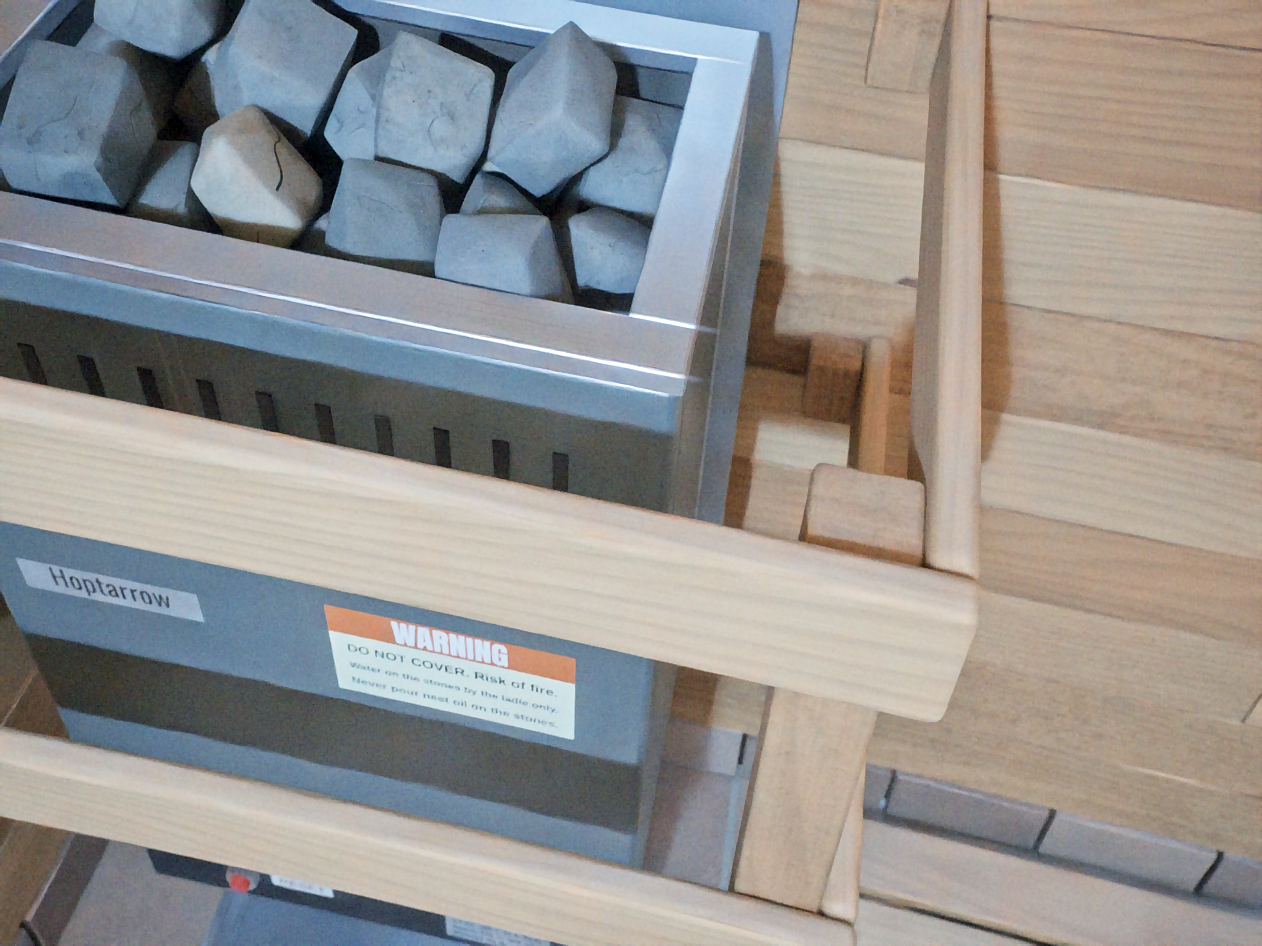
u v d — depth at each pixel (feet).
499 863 2.041
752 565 1.416
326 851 2.117
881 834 4.028
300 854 2.145
